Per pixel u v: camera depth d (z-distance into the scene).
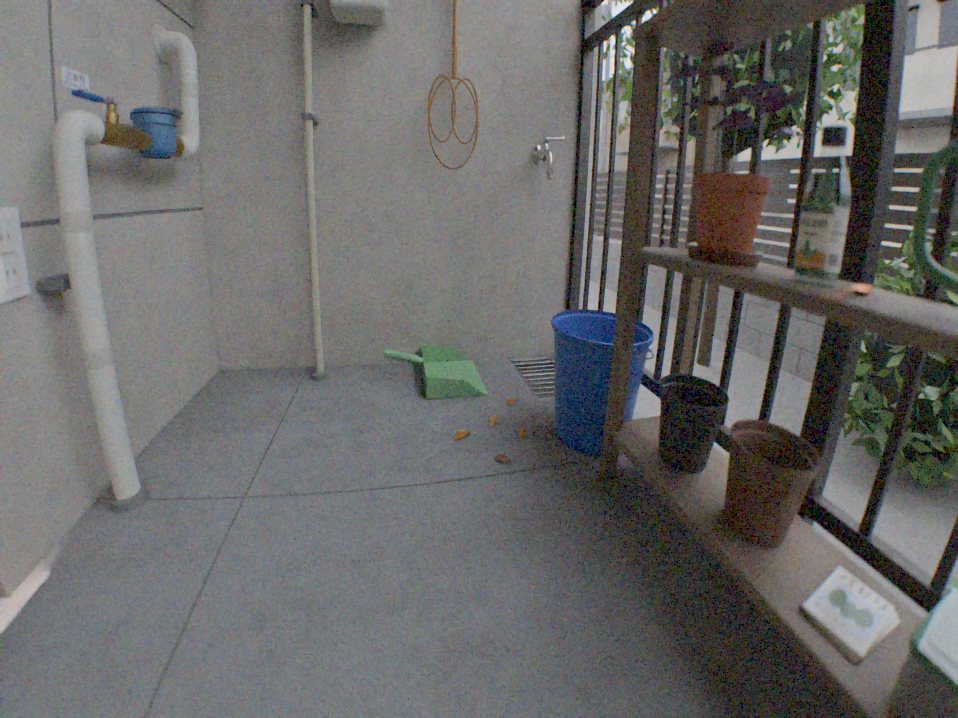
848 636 0.320
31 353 0.478
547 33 1.199
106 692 0.337
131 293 0.739
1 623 0.361
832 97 2.049
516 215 1.301
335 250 1.188
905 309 0.297
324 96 1.090
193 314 1.013
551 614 0.498
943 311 0.295
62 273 0.546
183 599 0.466
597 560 0.583
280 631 0.450
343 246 1.192
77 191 0.496
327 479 0.743
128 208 0.726
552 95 1.245
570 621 0.488
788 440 0.500
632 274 0.684
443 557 0.587
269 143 1.079
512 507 0.698
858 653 0.302
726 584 0.523
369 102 1.123
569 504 0.705
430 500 0.708
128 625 0.414
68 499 0.533
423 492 0.728
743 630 0.452
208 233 1.086
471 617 0.494
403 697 0.394
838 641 0.322
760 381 2.621
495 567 0.573
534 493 0.734
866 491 1.452
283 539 0.592
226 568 0.525
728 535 0.485
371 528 0.634
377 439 0.886
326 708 0.375
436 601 0.514
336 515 0.655
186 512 0.615
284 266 1.161
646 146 0.639
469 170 1.235
